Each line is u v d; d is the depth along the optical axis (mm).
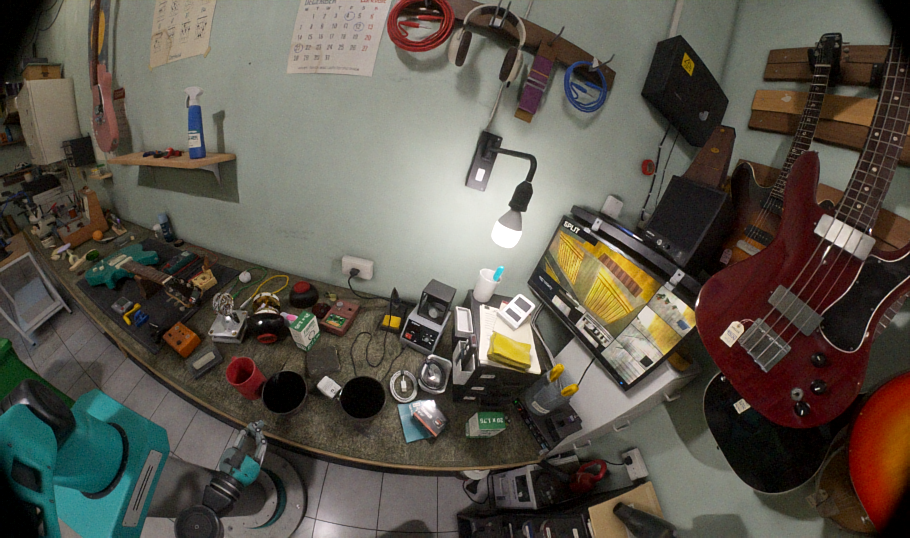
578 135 520
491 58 404
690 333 314
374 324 706
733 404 210
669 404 470
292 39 304
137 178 352
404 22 305
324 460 725
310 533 409
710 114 336
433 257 749
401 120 493
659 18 248
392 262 753
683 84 308
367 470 767
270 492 428
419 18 303
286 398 383
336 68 385
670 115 417
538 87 405
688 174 379
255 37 264
